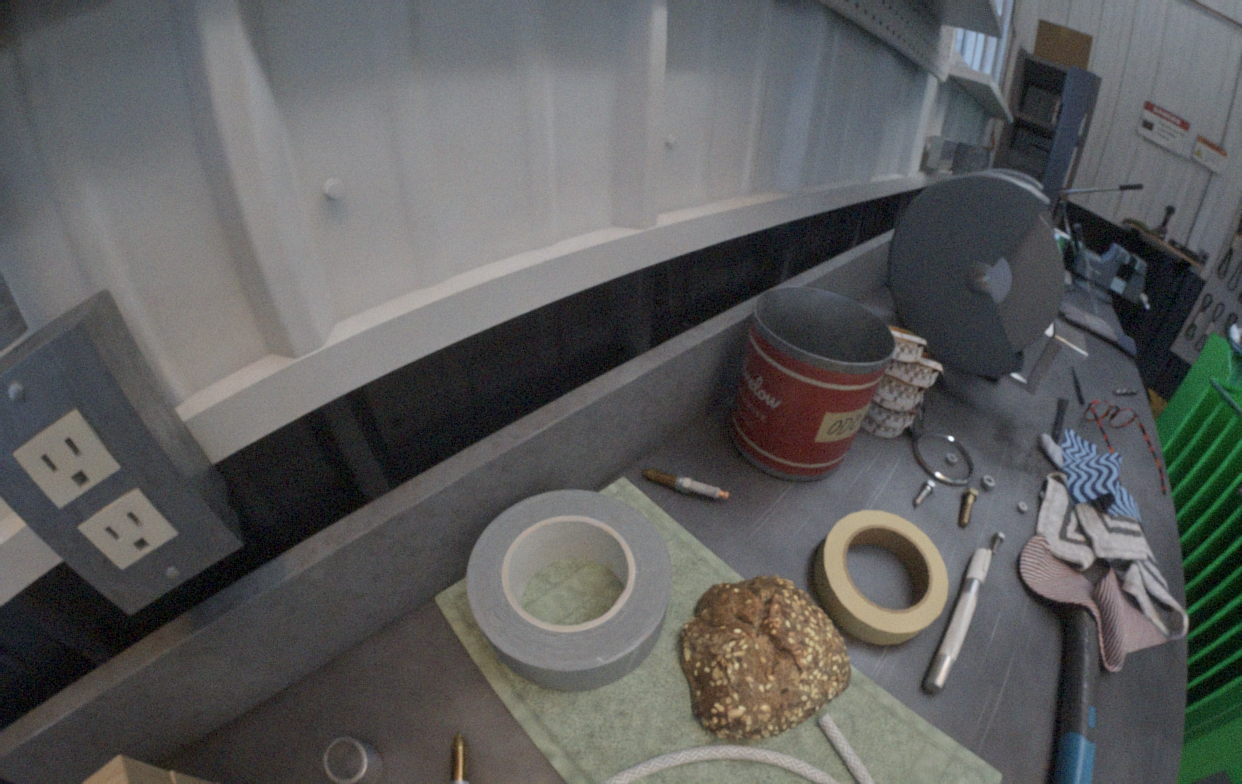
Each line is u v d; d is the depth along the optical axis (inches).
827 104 15.66
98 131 2.98
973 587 11.26
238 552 8.20
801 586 12.48
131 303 4.61
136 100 3.23
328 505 9.70
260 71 4.31
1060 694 8.44
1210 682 14.72
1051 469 15.77
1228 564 14.70
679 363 14.92
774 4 10.69
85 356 3.03
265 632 8.00
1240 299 43.25
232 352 6.51
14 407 2.33
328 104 5.61
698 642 10.36
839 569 11.86
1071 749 6.49
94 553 3.72
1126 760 5.95
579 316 12.77
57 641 4.52
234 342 6.47
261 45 4.13
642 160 10.39
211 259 5.49
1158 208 57.48
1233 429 15.19
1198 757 12.94
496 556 10.81
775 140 14.69
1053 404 19.61
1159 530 12.25
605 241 10.90
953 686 9.52
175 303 5.30
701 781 8.35
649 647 10.28
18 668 3.45
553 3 7.04
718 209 13.57
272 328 6.62
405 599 11.15
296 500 8.95
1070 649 9.05
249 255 5.61
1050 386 21.00
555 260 10.10
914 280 18.18
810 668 9.09
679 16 9.08
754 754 8.53
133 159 3.67
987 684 9.34
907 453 16.69
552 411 12.32
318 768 7.73
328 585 8.93
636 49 8.54
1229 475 15.83
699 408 17.72
